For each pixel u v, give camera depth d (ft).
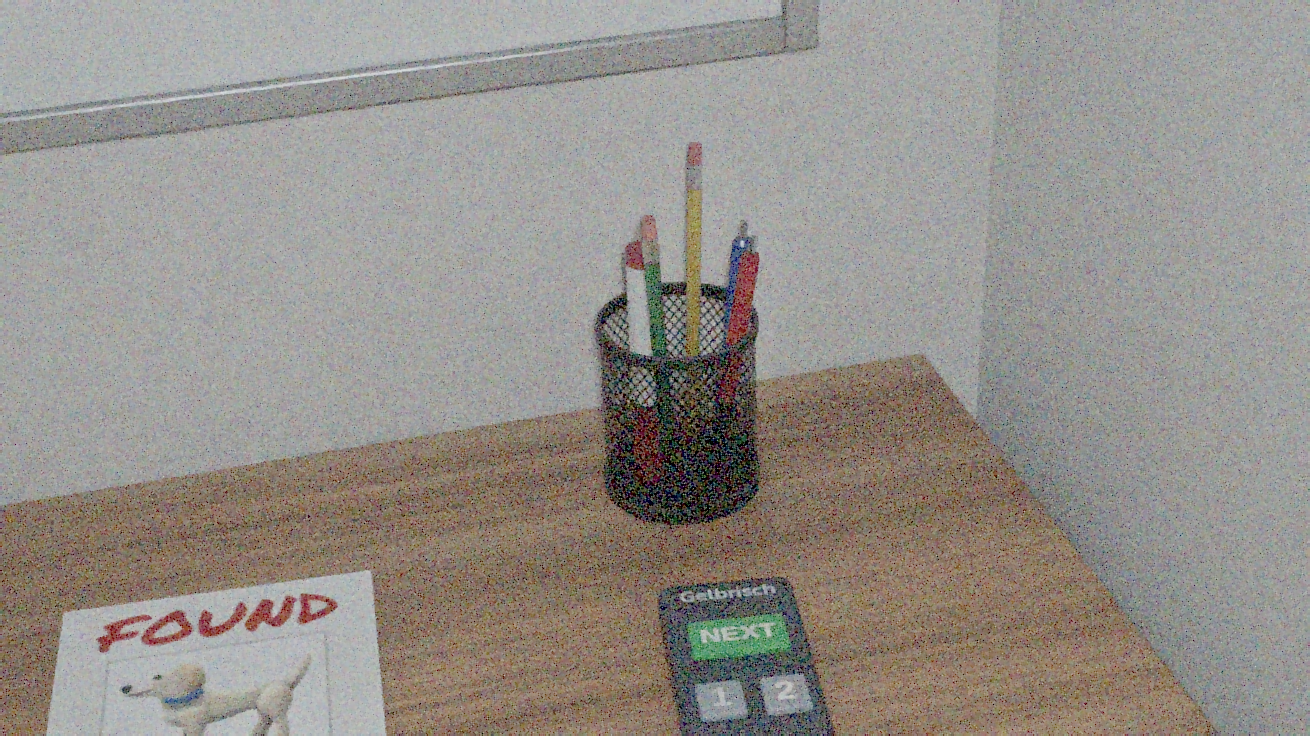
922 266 3.549
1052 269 3.282
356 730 2.716
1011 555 3.029
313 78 2.980
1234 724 2.891
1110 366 3.117
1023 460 3.549
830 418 3.407
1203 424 2.835
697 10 3.104
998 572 2.991
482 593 2.993
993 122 3.433
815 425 3.388
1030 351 3.434
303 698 2.781
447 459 3.336
